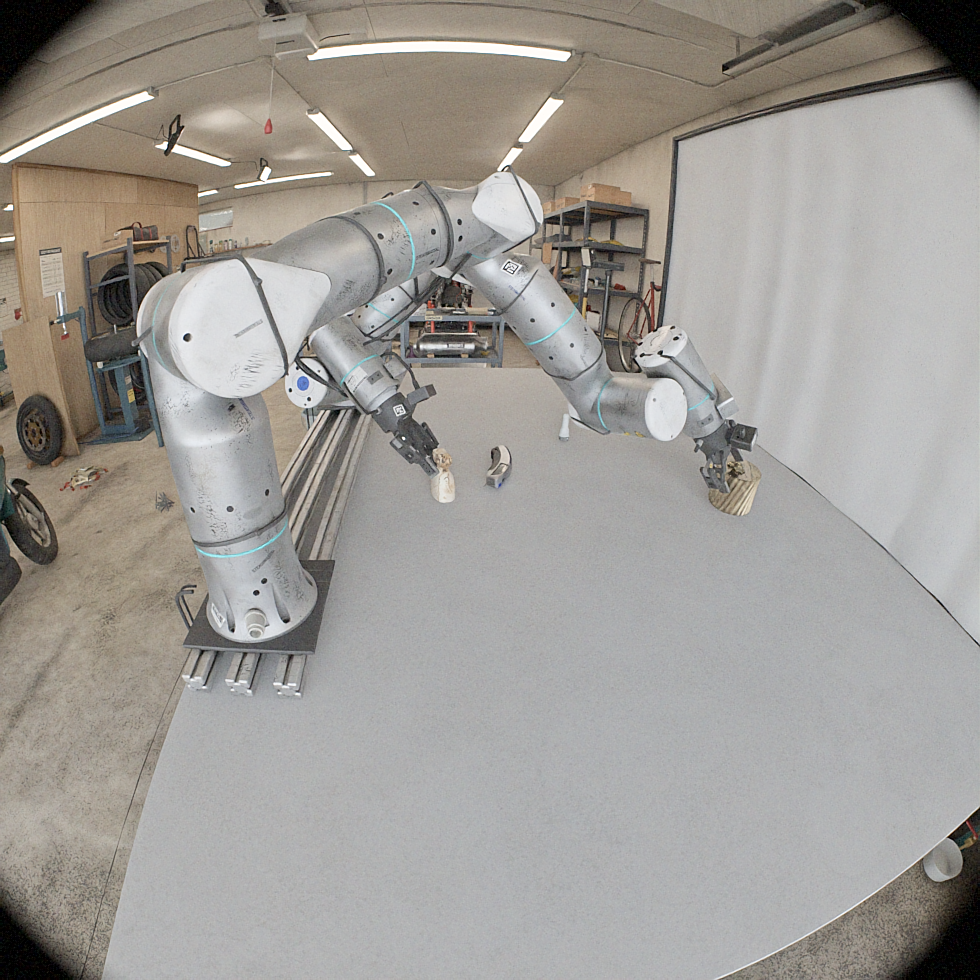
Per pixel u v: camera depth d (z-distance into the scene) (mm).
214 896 258
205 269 296
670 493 960
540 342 690
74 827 702
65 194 2199
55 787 778
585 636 596
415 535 790
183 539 1970
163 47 1012
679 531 829
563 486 967
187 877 266
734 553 768
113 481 2451
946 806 280
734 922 253
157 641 1398
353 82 2181
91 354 2569
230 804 349
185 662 1340
